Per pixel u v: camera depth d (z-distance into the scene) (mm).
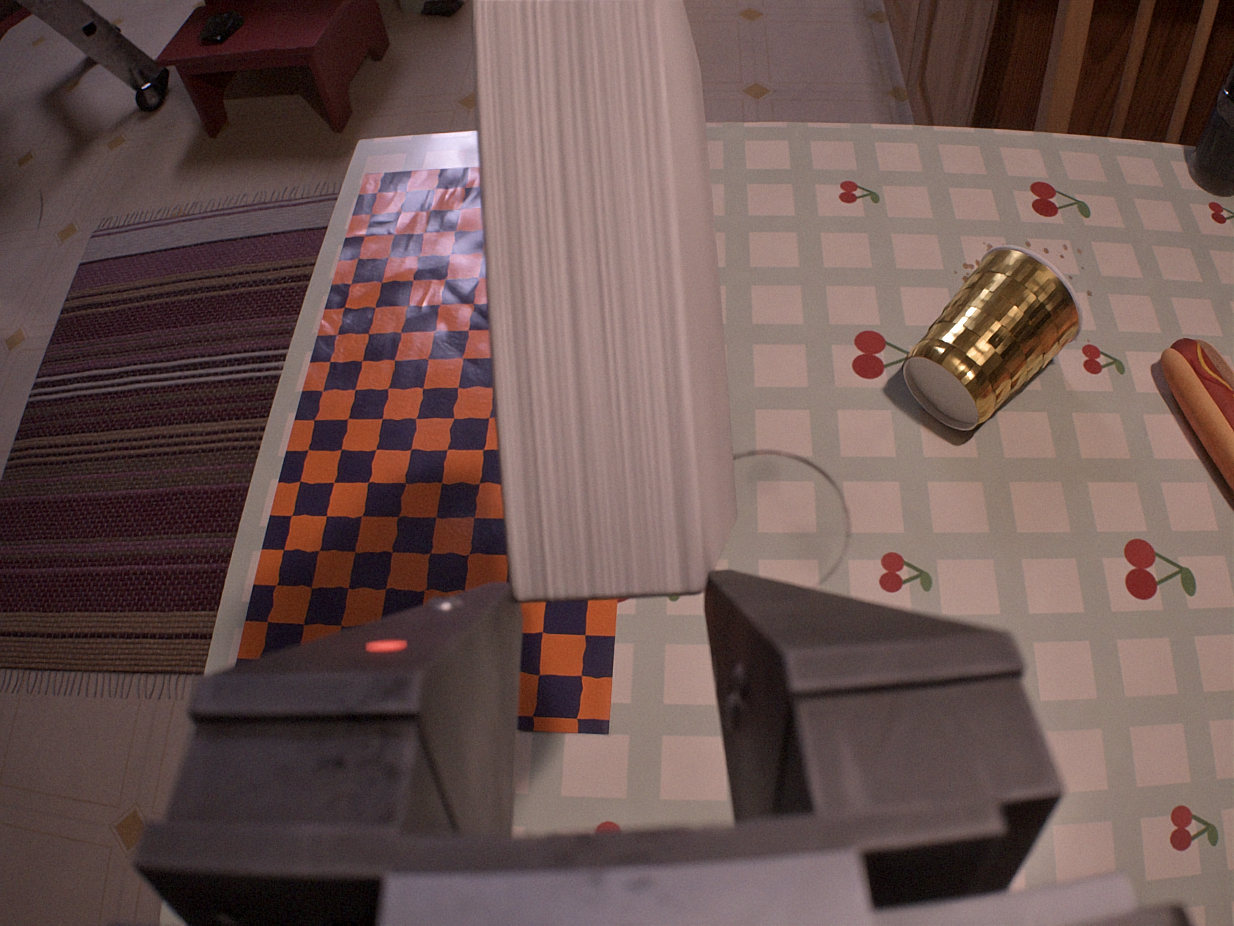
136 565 1385
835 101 1828
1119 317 580
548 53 167
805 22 1983
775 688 100
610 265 167
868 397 560
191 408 1534
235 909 78
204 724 90
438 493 546
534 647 494
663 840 76
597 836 76
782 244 628
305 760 87
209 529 1409
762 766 112
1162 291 590
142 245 1767
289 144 1890
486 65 169
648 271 166
